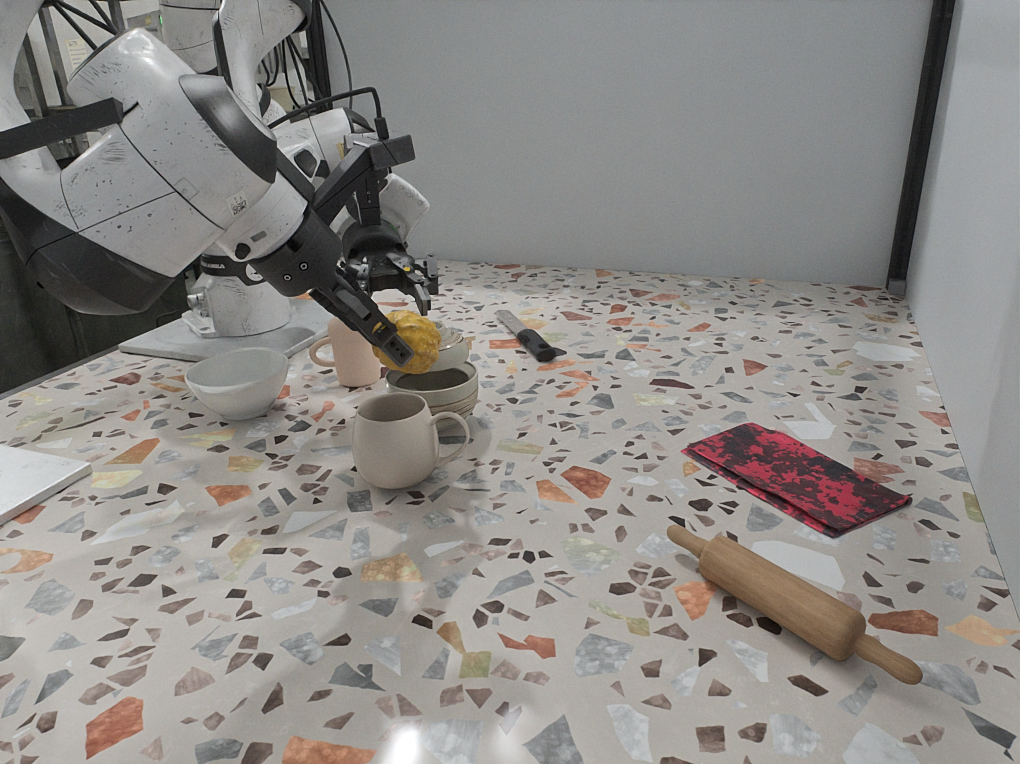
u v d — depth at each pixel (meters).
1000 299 0.770
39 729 0.543
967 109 1.040
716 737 0.515
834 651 0.560
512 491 0.820
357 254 0.889
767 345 1.198
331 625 0.633
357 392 1.084
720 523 0.750
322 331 1.304
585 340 1.250
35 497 0.826
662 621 0.623
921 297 1.233
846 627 0.557
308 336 1.277
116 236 0.475
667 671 0.572
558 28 1.501
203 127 0.472
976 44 1.029
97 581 0.700
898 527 0.732
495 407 1.020
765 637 0.602
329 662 0.594
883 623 0.611
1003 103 0.848
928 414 0.954
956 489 0.791
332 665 0.591
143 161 0.469
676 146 1.507
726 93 1.437
